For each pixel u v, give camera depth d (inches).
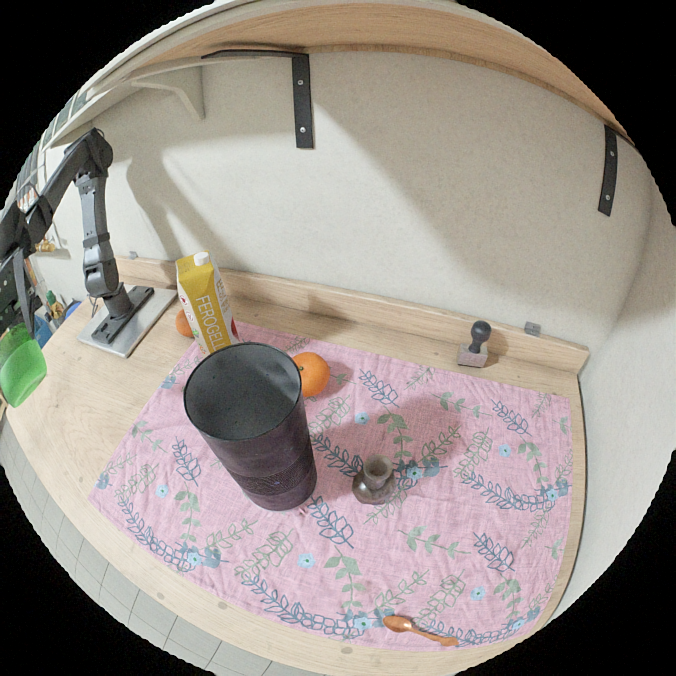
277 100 15.05
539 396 18.56
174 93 15.52
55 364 21.27
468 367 20.72
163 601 9.78
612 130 7.28
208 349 18.65
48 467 14.08
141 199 23.42
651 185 7.85
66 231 30.93
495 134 12.71
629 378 13.22
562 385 19.05
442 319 21.19
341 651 8.75
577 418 16.97
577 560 10.67
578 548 11.55
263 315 24.87
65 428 16.79
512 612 8.81
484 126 12.65
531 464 15.24
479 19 2.40
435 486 15.05
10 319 8.37
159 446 16.72
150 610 27.82
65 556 28.02
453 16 3.51
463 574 11.39
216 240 24.14
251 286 25.16
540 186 13.54
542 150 12.06
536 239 15.72
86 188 17.36
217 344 18.72
